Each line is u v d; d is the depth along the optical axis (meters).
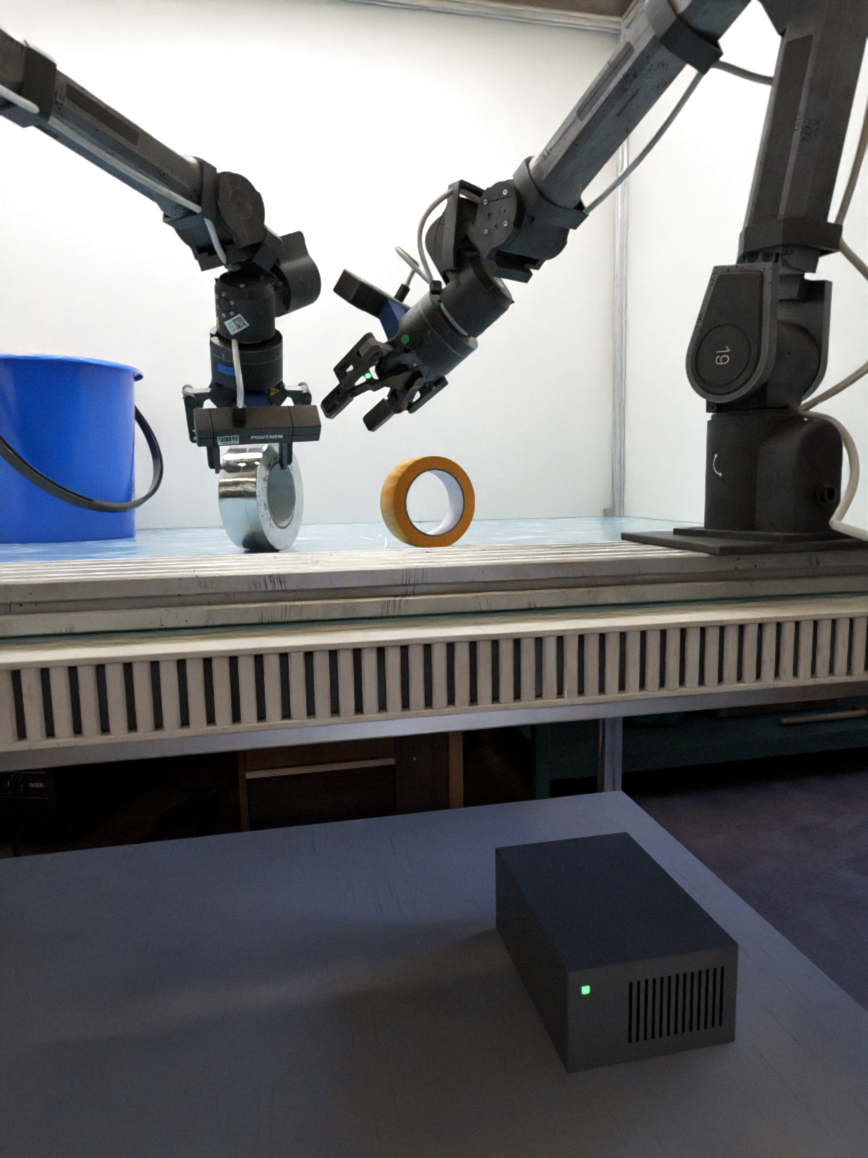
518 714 0.448
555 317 1.543
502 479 1.561
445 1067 0.875
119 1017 0.967
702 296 1.275
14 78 0.528
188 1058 0.896
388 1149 0.769
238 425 0.732
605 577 0.457
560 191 0.634
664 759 2.000
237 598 0.412
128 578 0.394
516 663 0.405
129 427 1.169
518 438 1.558
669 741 2.049
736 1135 0.778
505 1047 0.905
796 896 1.633
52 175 1.318
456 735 1.909
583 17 1.464
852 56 0.455
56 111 0.559
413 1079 0.858
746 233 0.490
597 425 1.591
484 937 1.125
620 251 1.535
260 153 1.385
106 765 2.102
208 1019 0.961
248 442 0.751
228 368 0.752
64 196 1.326
